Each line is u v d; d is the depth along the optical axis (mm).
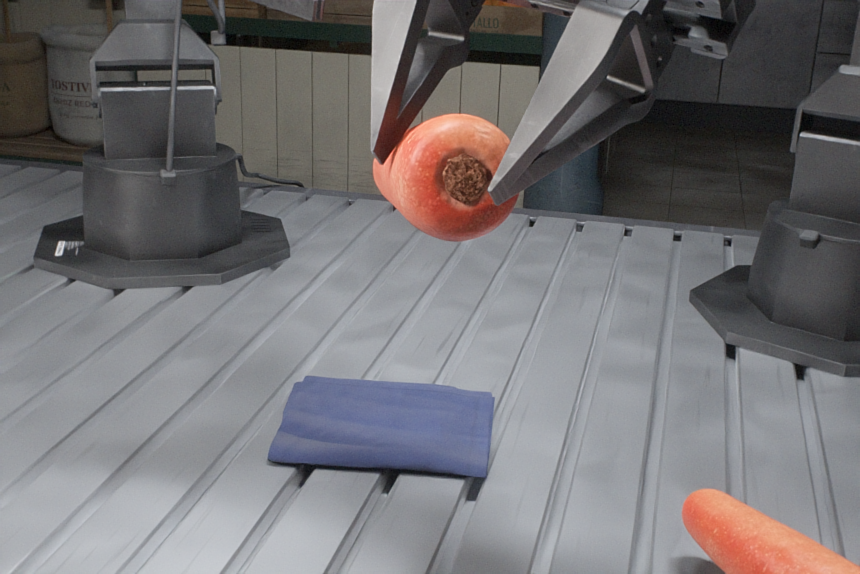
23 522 551
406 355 758
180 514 576
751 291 850
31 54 3718
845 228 788
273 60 3388
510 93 3265
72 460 610
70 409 666
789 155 4683
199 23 3412
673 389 721
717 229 1071
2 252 946
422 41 461
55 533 545
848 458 641
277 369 730
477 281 901
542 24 3185
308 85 3392
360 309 868
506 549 542
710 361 765
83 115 3645
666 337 835
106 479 592
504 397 710
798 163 815
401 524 560
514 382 751
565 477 634
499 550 541
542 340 790
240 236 941
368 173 3446
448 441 636
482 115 3305
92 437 635
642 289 897
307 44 5989
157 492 581
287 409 665
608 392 713
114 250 899
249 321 806
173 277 864
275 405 700
